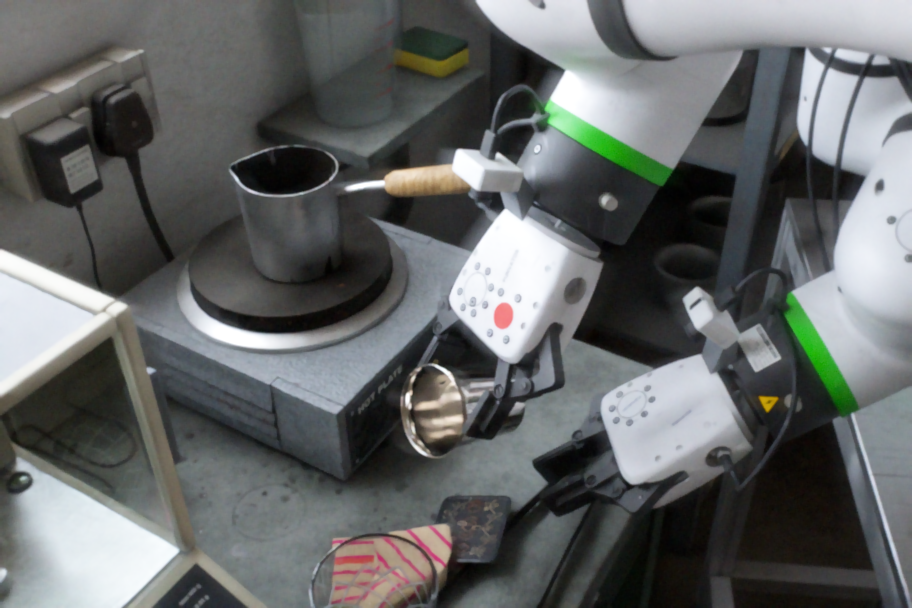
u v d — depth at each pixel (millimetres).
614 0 516
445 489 887
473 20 1570
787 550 1863
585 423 829
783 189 1999
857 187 2557
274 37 1170
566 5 542
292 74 1221
